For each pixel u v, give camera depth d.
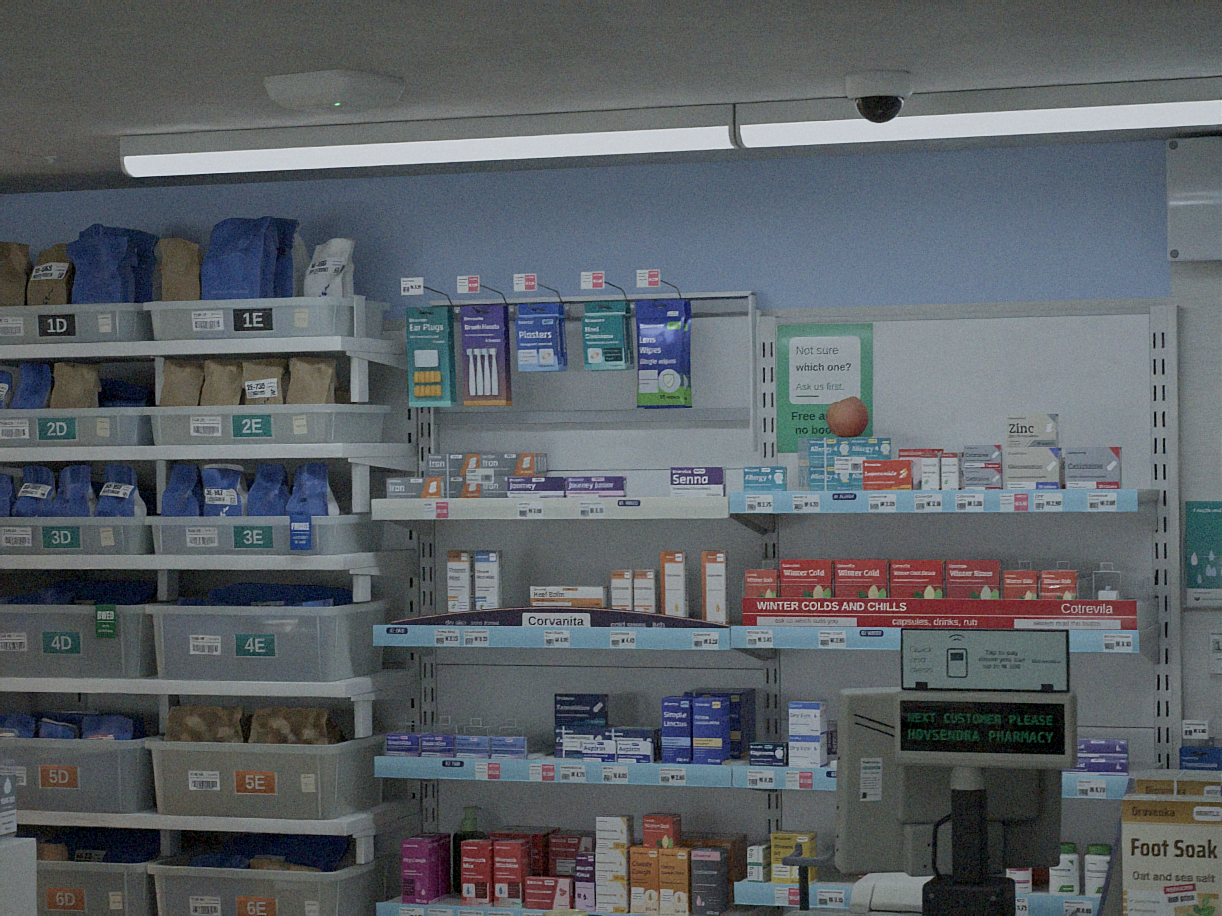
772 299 5.606
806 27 3.864
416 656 5.831
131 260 5.728
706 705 5.349
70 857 5.854
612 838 5.415
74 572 6.068
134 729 5.698
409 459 5.795
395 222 5.874
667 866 5.376
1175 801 3.522
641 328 5.473
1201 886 3.513
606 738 5.459
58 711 5.857
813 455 5.338
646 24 3.819
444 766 5.505
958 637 3.764
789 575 5.283
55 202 6.138
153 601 5.877
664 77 4.364
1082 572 5.379
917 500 5.190
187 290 5.633
